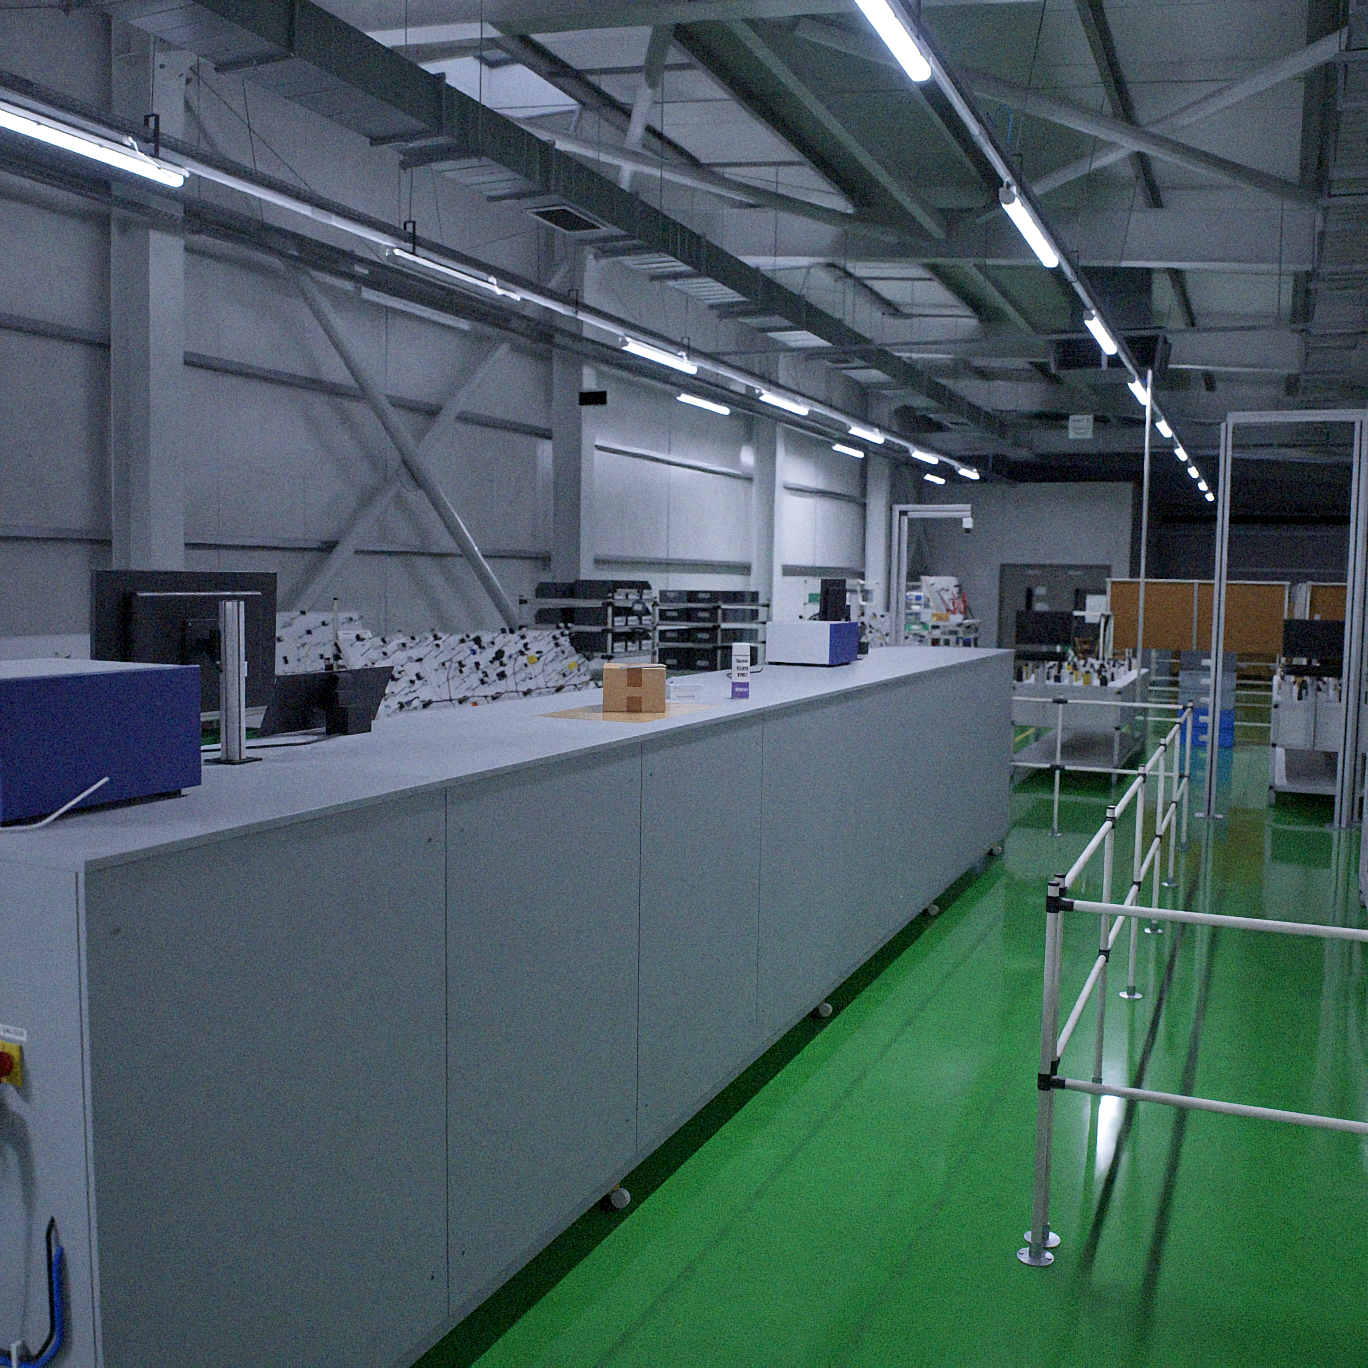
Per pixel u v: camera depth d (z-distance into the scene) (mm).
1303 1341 3111
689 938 4004
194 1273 2160
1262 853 9007
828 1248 3558
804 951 5024
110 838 2080
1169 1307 3268
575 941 3337
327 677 3494
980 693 7822
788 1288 3349
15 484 8386
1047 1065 3458
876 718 5780
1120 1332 3155
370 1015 2574
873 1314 3232
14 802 2131
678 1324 3175
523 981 3109
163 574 2888
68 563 8801
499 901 2994
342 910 2481
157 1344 2088
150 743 2393
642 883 3681
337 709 3481
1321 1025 5434
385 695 7684
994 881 8050
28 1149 2015
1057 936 3533
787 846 4785
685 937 3975
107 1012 1974
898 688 6096
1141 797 5730
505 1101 3058
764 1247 3559
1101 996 4675
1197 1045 5187
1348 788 10223
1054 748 13151
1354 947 6639
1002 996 5792
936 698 6798
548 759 3160
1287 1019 5509
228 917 2203
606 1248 3538
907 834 6384
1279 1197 3873
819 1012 5473
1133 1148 4219
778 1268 3449
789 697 4850
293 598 10884
